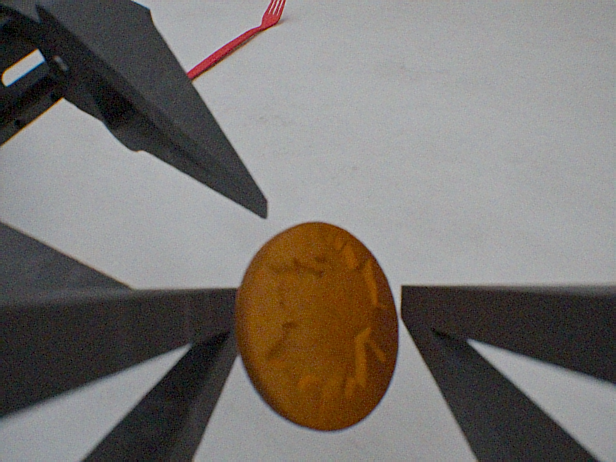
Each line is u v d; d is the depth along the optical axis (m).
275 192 0.272
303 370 0.078
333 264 0.092
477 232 0.224
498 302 0.053
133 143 0.124
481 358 0.071
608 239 0.209
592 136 0.259
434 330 0.079
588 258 0.203
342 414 0.079
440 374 0.074
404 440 0.163
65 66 0.106
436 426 0.165
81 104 0.124
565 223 0.219
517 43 0.346
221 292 0.075
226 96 0.365
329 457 0.164
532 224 0.222
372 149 0.285
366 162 0.277
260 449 0.170
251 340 0.071
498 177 0.249
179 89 0.094
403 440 0.163
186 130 0.092
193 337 0.062
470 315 0.061
